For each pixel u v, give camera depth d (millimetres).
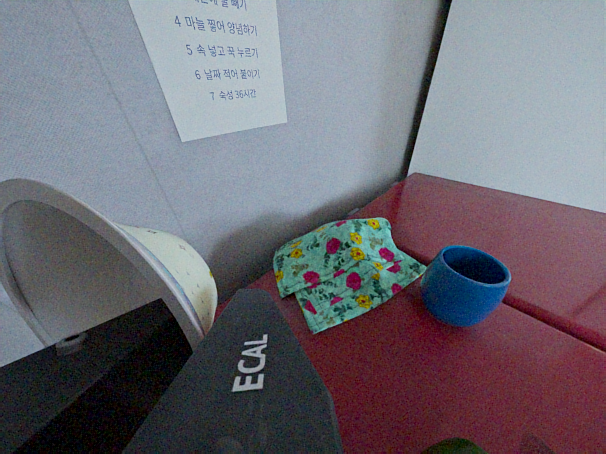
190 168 308
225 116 313
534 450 175
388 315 287
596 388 207
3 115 182
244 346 53
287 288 323
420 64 670
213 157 326
